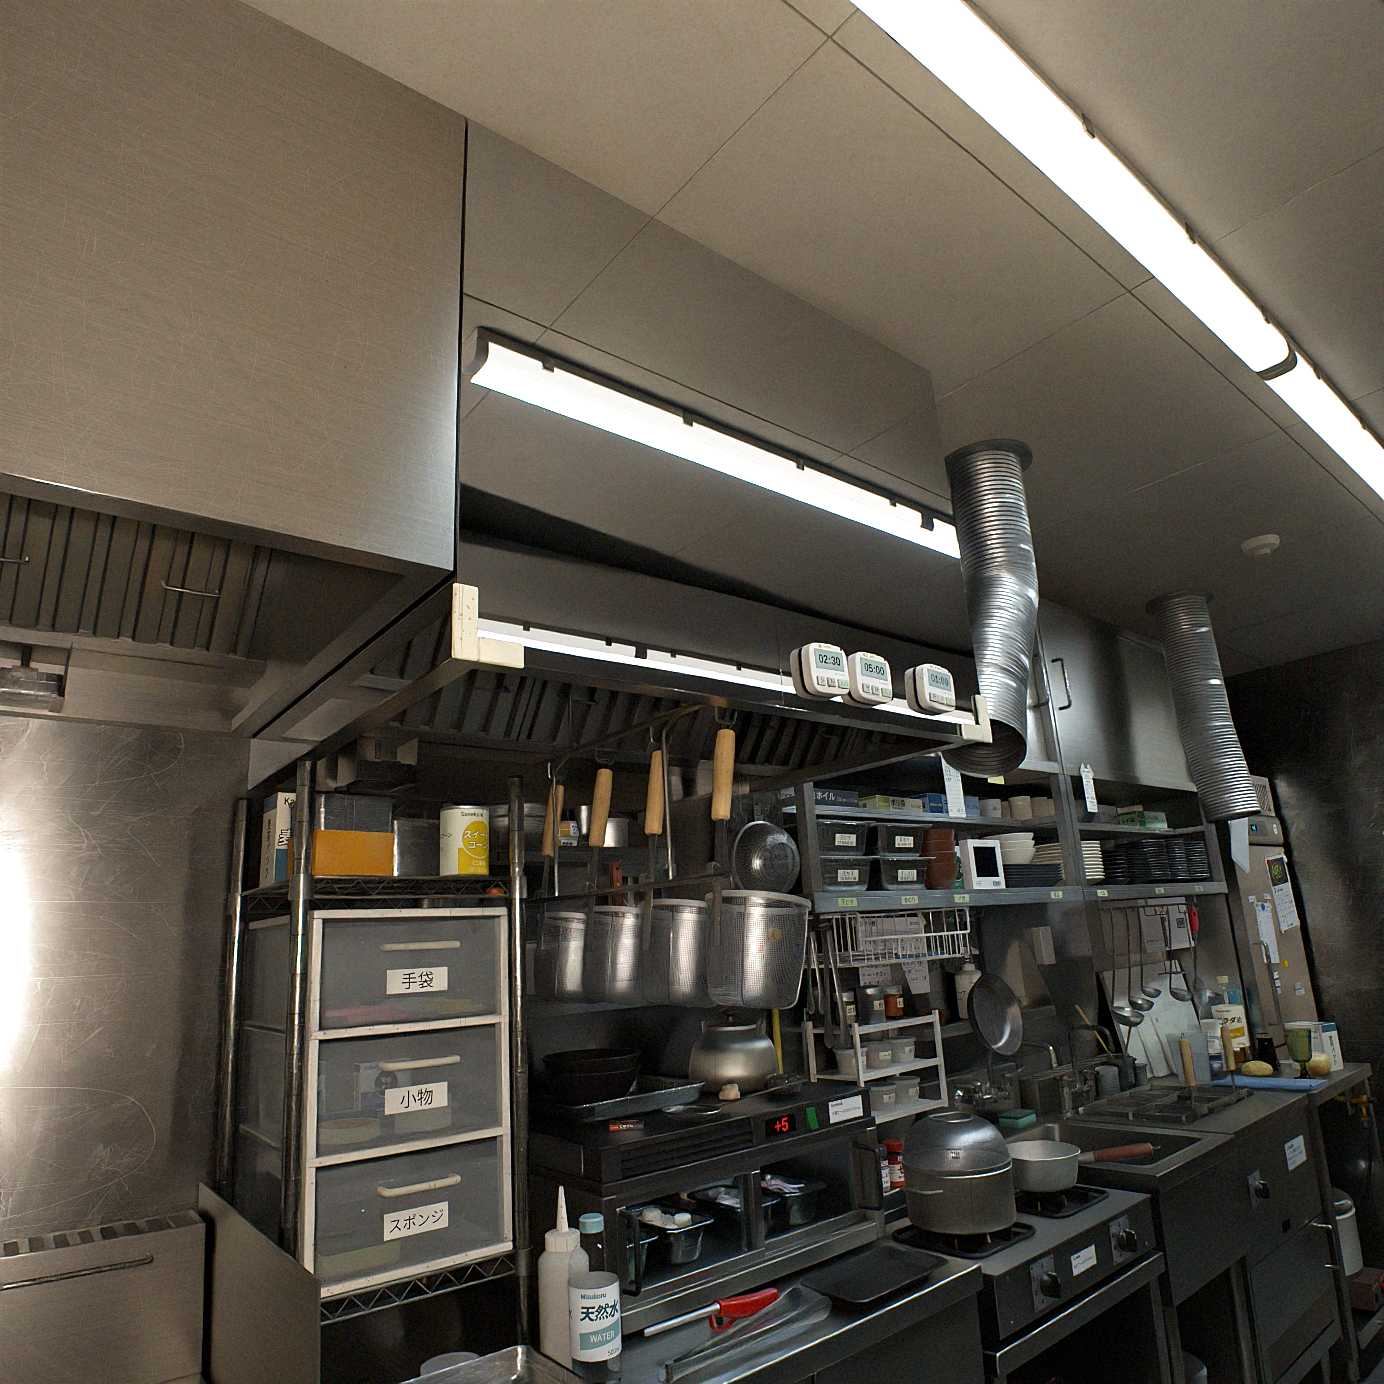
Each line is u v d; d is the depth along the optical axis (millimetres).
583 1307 1129
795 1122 1560
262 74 924
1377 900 3536
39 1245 1158
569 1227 1351
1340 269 1472
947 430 1931
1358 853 3611
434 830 1497
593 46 1044
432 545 920
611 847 1698
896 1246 1536
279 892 1396
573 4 992
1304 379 1694
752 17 1019
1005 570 1906
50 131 770
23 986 1273
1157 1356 1783
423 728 1659
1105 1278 1733
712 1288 1370
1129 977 2734
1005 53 1037
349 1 968
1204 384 1799
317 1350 880
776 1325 1249
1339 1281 2446
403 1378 1176
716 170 1235
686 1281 1354
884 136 1191
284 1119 1108
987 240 1389
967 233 1373
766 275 1444
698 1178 1414
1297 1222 2363
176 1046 1378
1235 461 2119
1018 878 2359
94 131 796
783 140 1191
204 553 1395
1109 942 3203
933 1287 1400
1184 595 2978
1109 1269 1717
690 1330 1295
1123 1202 1832
